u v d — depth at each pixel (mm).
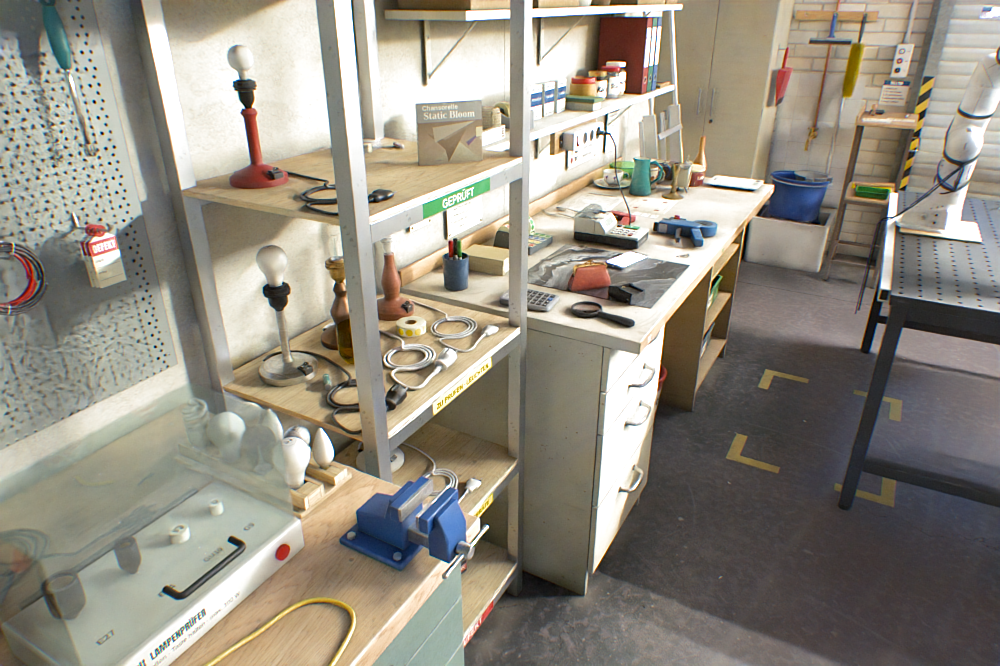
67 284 1149
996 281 2210
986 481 2620
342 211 1091
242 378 1485
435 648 1104
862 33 4297
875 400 2271
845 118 4591
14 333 1093
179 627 870
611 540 2183
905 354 3550
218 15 1321
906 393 3201
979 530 2380
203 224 1328
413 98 1895
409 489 1020
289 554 1028
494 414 2013
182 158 1259
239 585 949
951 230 2637
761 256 4722
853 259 4832
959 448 2812
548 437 1945
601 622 2031
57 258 1126
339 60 982
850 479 2418
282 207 1164
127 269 1271
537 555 2154
